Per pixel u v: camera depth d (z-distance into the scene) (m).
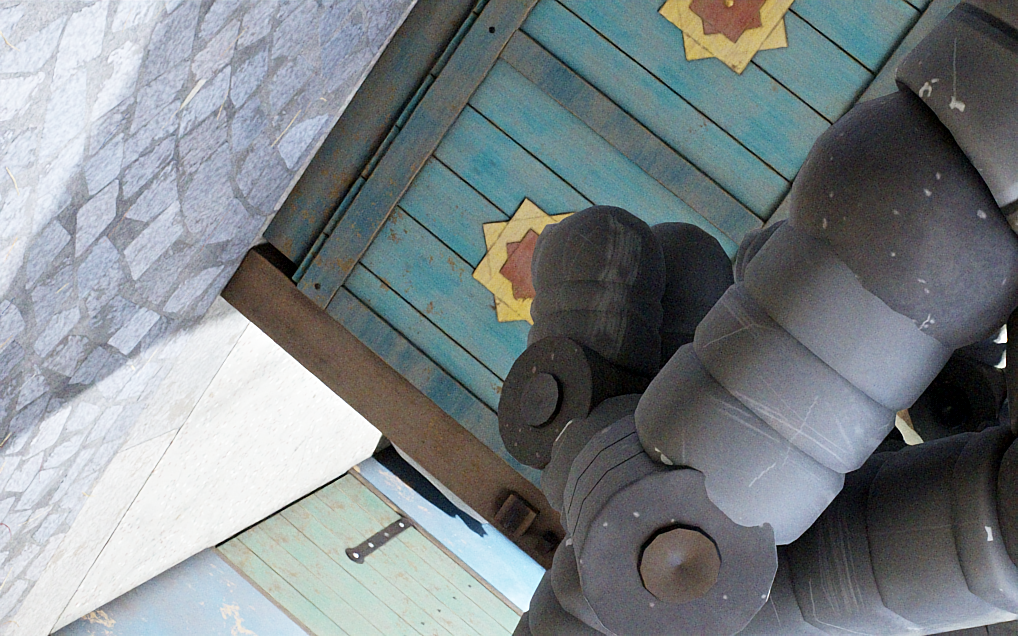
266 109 3.283
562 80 3.451
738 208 3.393
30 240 2.815
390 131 3.571
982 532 0.140
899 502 0.145
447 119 3.520
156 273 3.352
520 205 3.520
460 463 3.621
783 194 3.383
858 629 0.150
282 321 3.684
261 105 3.251
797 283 0.137
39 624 4.150
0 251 2.750
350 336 3.648
